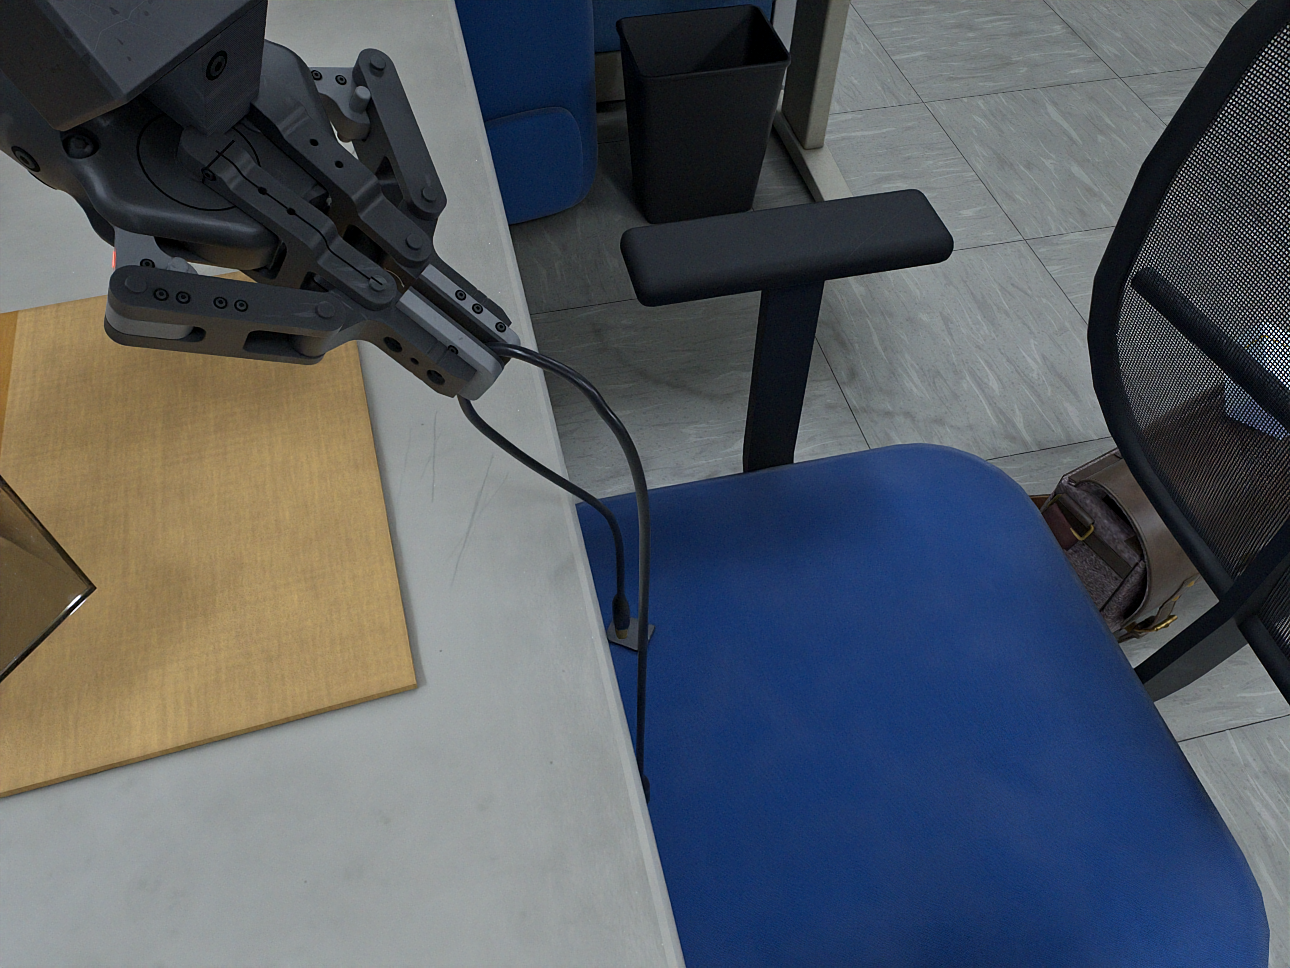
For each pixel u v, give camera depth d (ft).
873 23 7.128
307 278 0.954
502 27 4.676
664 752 2.173
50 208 1.859
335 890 1.111
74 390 1.554
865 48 6.912
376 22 2.300
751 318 5.201
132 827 1.151
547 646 1.304
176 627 1.297
